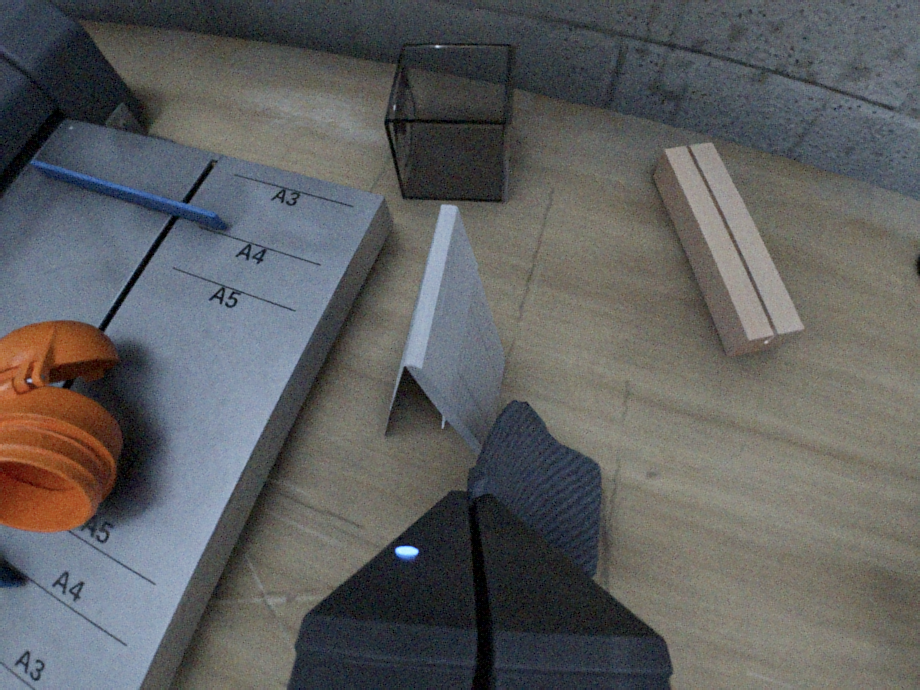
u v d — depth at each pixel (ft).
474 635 0.216
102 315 0.914
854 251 1.065
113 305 0.925
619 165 1.203
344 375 1.046
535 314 1.066
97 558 0.739
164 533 0.748
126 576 0.726
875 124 1.147
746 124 1.320
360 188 1.235
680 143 1.217
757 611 0.811
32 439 0.602
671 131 1.234
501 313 1.073
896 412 0.919
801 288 1.040
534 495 0.774
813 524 0.857
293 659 0.843
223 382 0.840
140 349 0.878
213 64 1.484
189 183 1.023
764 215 1.118
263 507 0.953
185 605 0.727
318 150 1.297
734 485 0.898
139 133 1.346
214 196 1.003
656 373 0.995
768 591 0.822
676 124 1.418
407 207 1.201
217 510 0.757
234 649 0.855
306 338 0.860
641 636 0.217
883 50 0.987
